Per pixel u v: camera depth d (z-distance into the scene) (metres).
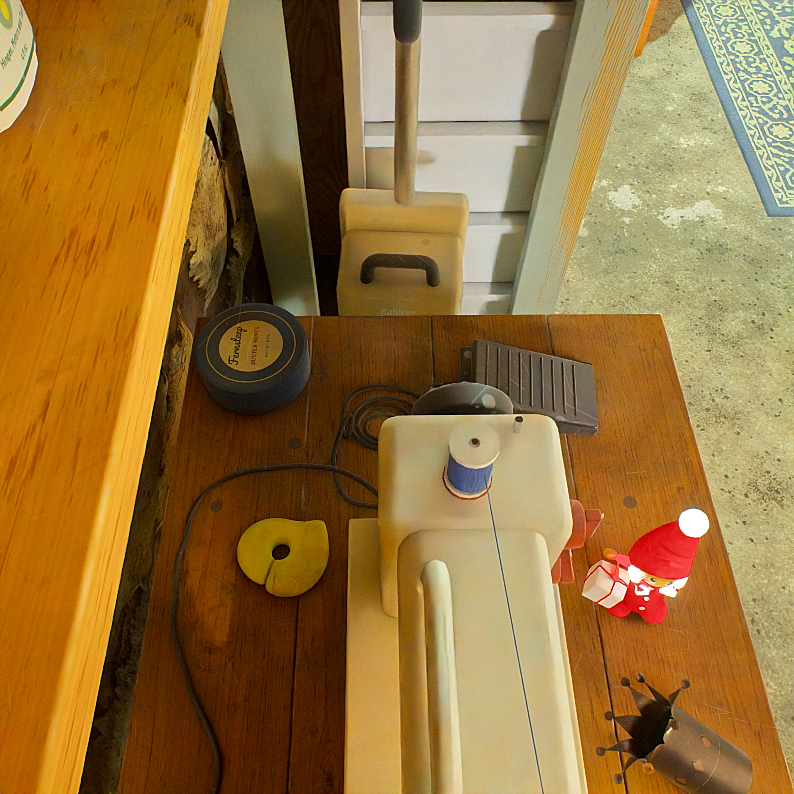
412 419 0.486
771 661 1.382
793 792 0.601
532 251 1.357
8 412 0.172
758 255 1.944
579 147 1.159
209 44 0.263
